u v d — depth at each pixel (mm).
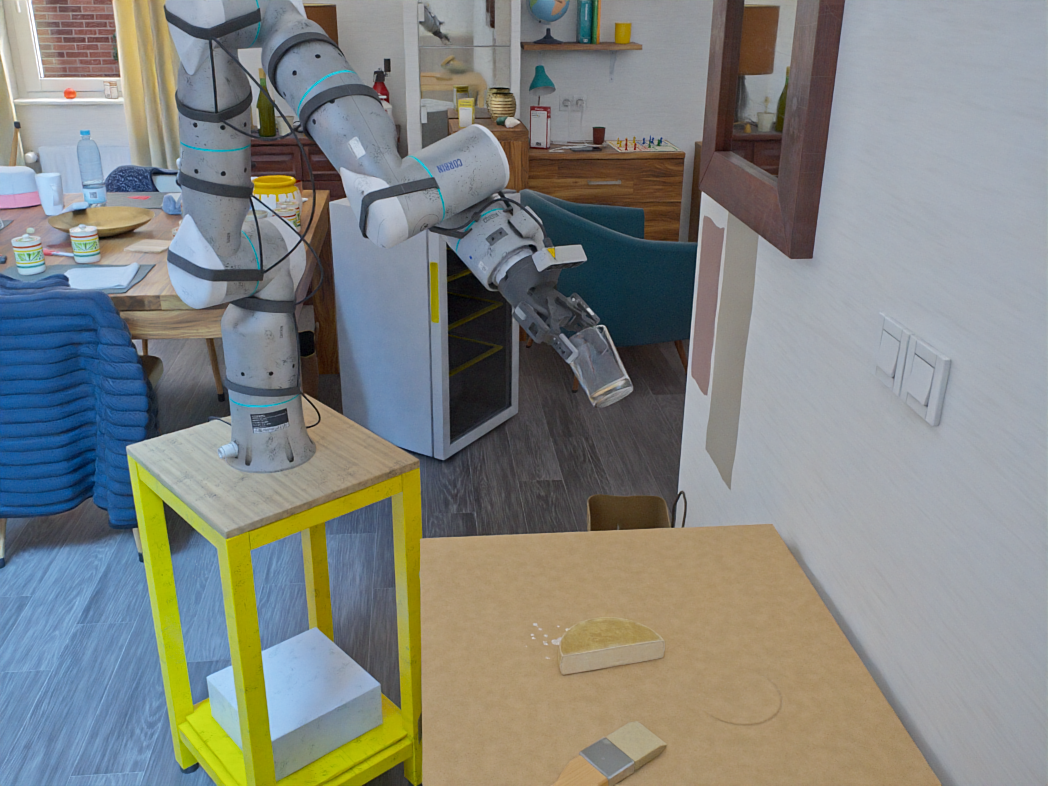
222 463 1759
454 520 3064
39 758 2134
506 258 1407
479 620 1343
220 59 1416
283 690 1967
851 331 1317
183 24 1370
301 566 2824
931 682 1133
